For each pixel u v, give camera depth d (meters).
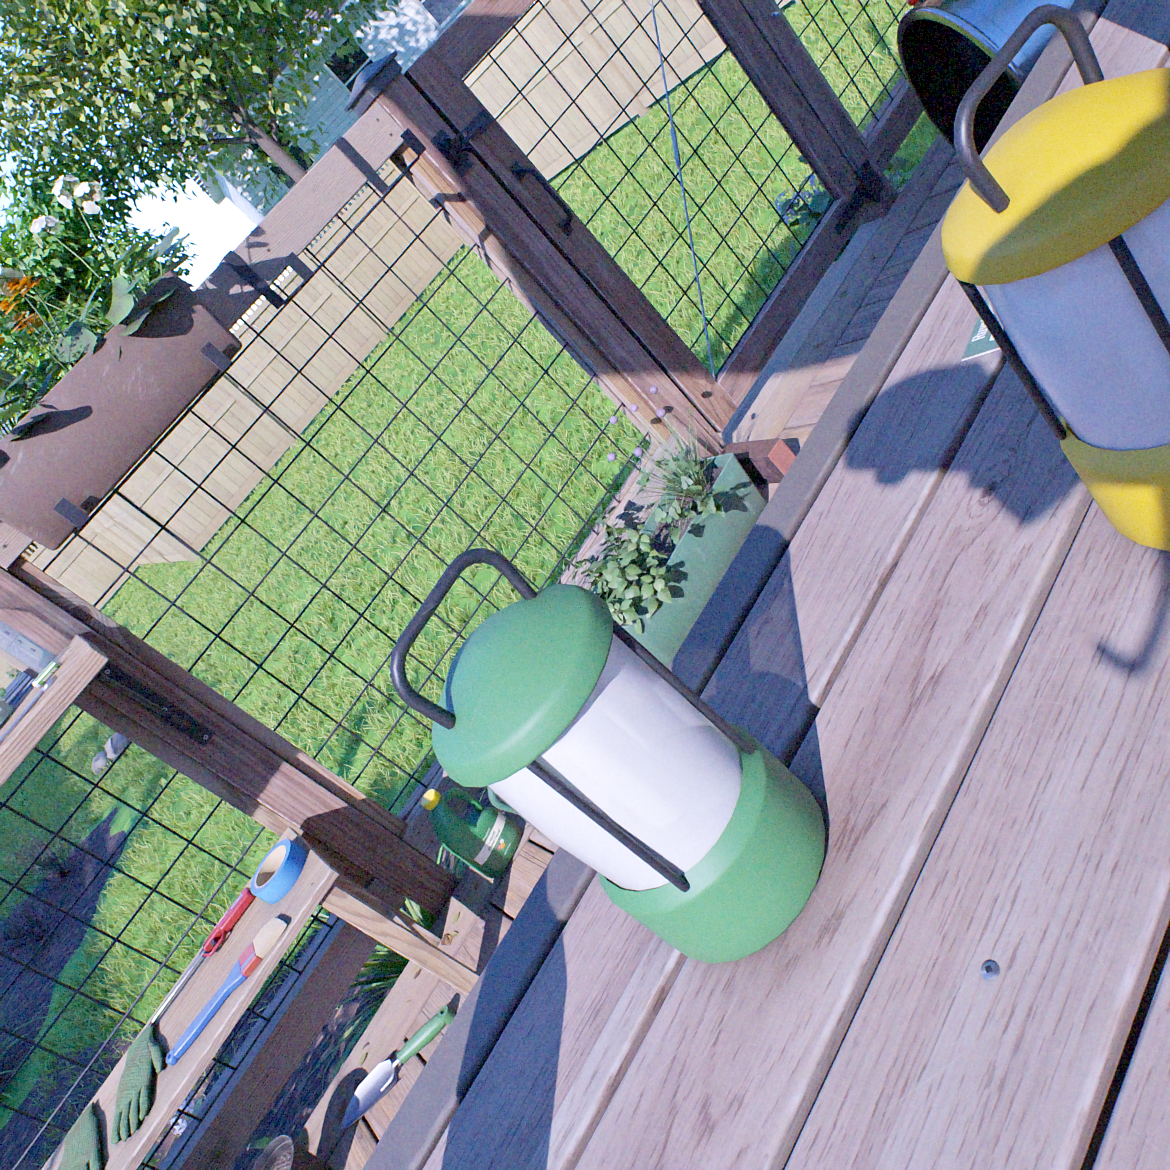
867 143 2.647
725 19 2.345
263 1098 1.765
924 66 2.190
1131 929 0.294
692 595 1.935
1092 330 0.312
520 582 0.364
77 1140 1.494
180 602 10.412
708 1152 0.346
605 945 0.455
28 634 1.555
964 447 0.510
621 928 0.455
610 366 2.187
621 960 0.441
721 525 1.984
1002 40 1.800
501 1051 0.459
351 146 1.842
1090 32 0.748
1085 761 0.341
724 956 0.387
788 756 0.456
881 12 5.632
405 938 1.593
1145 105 0.285
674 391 2.268
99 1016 4.041
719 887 0.364
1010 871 0.334
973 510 0.472
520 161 2.040
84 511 1.439
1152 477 0.341
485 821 1.857
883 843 0.380
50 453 1.408
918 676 0.425
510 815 1.999
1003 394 0.516
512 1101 0.432
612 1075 0.403
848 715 0.440
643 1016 0.411
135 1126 1.395
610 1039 0.415
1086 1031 0.284
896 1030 0.326
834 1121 0.320
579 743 0.334
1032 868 0.329
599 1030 0.423
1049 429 0.471
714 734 0.378
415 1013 1.781
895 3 5.555
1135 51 0.666
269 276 1.760
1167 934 0.295
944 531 0.477
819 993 0.356
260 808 1.772
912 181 2.684
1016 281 0.315
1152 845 0.306
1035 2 1.790
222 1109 1.726
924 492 0.510
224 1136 1.728
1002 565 0.433
